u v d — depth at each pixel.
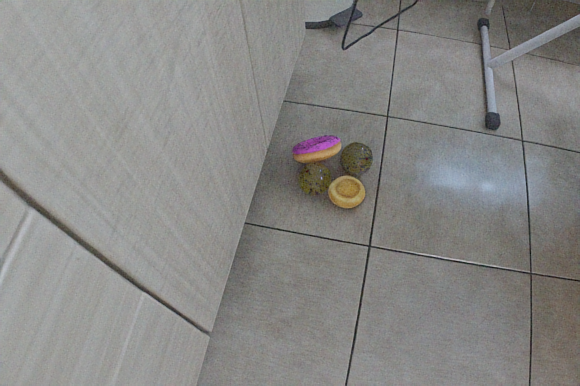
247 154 0.642
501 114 0.930
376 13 1.132
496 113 0.894
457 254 0.759
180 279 0.453
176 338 0.465
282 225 0.804
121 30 0.264
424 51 1.045
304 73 1.013
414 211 0.809
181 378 0.498
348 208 0.818
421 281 0.736
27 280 0.213
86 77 0.239
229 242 0.626
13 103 0.184
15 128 0.189
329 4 1.037
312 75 1.008
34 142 0.205
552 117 0.923
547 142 0.885
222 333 0.701
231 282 0.749
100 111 0.261
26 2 0.176
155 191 0.362
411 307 0.713
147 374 0.395
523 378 0.635
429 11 1.136
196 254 0.493
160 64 0.328
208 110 0.453
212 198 0.518
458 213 0.803
